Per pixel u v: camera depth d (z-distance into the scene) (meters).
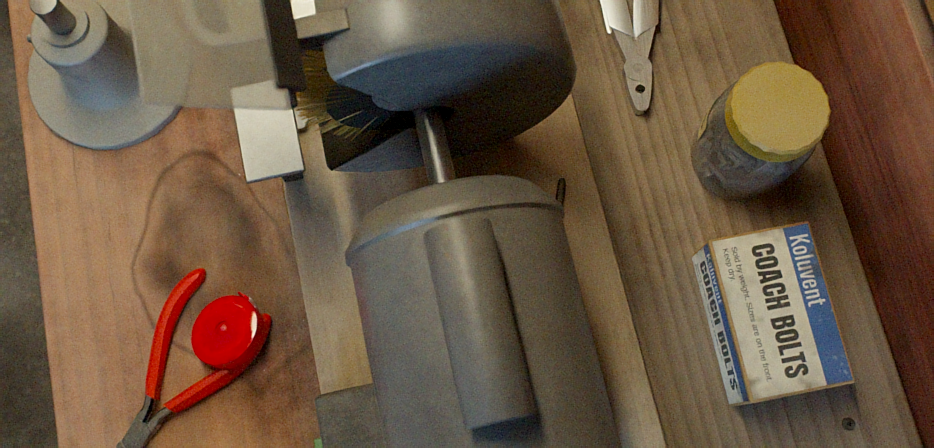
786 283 0.588
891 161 0.578
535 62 0.485
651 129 0.667
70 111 0.664
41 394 1.518
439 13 0.444
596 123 0.669
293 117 0.559
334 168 0.581
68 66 0.606
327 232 0.630
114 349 0.632
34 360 1.532
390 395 0.456
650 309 0.636
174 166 0.664
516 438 0.424
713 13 0.689
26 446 1.498
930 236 0.552
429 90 0.489
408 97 0.492
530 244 0.457
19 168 1.613
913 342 0.601
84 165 0.665
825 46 0.632
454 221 0.418
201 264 0.646
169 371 0.628
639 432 0.596
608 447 0.448
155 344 0.623
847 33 0.598
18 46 0.688
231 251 0.648
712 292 0.607
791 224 0.598
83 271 0.646
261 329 0.615
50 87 0.668
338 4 0.451
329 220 0.632
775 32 0.685
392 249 0.456
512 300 0.442
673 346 0.629
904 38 0.533
